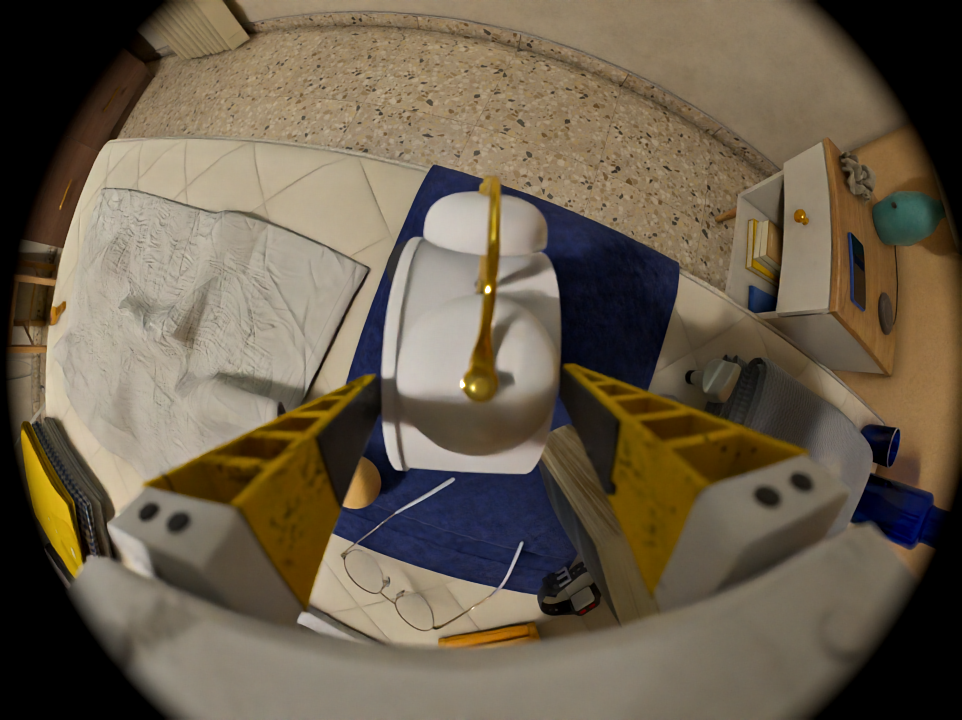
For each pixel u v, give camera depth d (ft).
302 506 0.178
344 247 0.953
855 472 0.799
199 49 2.224
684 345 1.020
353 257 0.956
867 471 0.808
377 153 2.750
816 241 1.388
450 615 1.016
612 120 2.851
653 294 0.993
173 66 2.393
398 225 0.959
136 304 0.817
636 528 0.188
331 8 2.293
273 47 2.566
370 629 1.004
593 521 0.483
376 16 2.470
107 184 0.838
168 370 0.907
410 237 0.948
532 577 1.008
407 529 0.980
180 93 2.476
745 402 0.840
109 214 0.843
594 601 0.934
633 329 0.994
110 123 2.018
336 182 0.941
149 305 0.855
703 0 1.267
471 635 0.996
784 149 2.392
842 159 1.117
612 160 2.867
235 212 0.865
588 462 0.680
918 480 0.801
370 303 0.964
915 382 1.029
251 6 1.937
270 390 0.937
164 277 0.895
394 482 0.972
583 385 0.303
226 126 2.605
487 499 0.988
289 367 0.943
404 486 0.974
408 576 1.002
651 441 0.177
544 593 0.950
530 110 2.806
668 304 0.997
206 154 0.896
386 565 0.996
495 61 2.759
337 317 0.942
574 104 2.825
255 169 0.918
